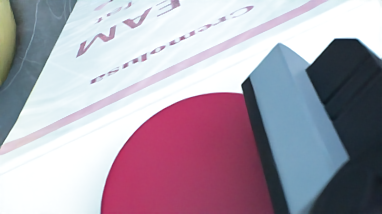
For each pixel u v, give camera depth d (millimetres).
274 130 75
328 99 80
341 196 52
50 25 303
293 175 66
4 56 285
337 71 82
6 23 284
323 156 63
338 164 63
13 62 307
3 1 285
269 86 84
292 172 66
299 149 68
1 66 286
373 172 51
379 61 79
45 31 304
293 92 77
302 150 67
